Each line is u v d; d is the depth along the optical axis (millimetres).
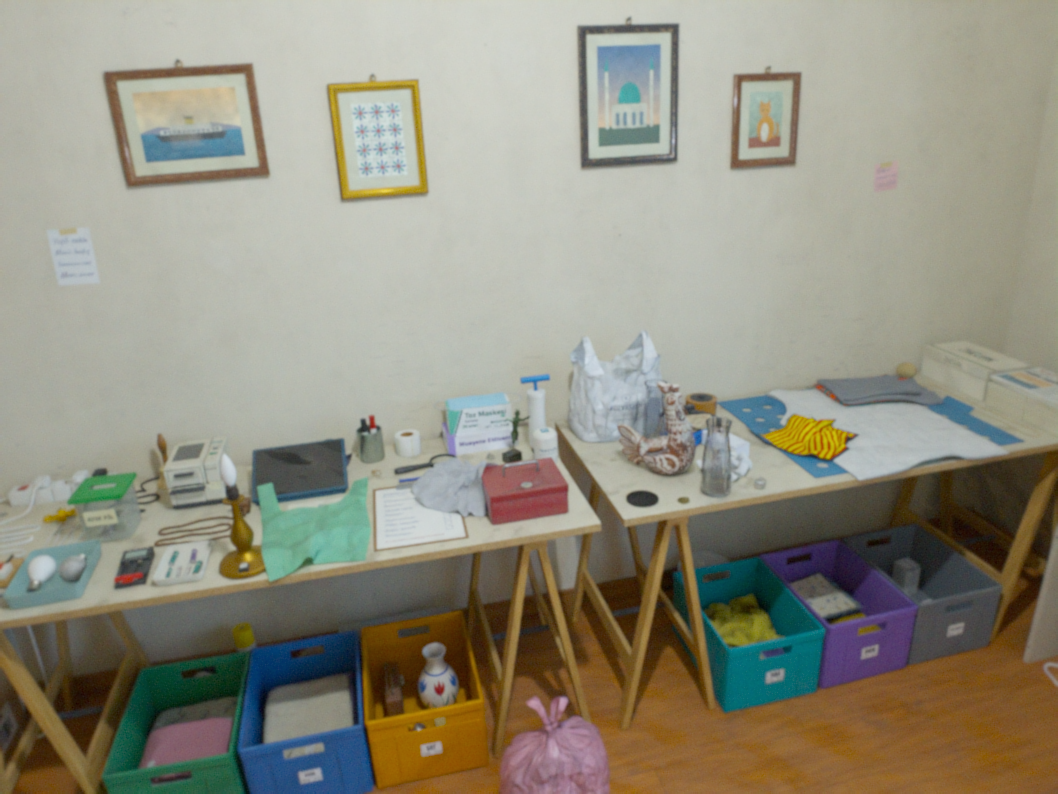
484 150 2158
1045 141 2556
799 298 2565
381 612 2609
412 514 1952
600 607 2430
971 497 3081
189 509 2043
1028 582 2751
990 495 3014
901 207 2535
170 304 2103
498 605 2698
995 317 2790
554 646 2575
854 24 2278
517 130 2160
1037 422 2248
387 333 2276
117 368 2128
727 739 2155
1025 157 2582
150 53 1882
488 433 2288
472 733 2054
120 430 2190
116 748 1921
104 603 1650
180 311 2116
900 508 2885
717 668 2255
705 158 2317
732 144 2304
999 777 1969
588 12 2092
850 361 2703
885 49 2329
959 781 1967
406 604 2622
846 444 2180
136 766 2036
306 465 2125
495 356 2382
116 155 1943
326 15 1946
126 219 2002
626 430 2114
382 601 2595
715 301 2494
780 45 2249
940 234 2608
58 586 1712
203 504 2048
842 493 2907
